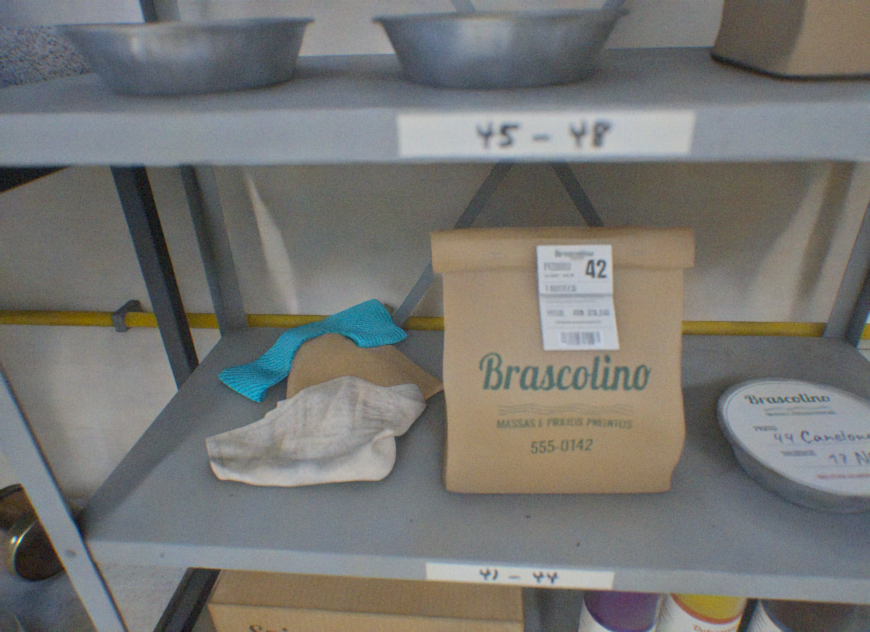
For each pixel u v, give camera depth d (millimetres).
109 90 431
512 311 526
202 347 982
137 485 582
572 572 488
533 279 531
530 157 325
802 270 828
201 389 727
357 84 419
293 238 870
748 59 426
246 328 862
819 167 758
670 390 506
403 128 323
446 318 524
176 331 825
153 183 847
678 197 793
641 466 538
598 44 381
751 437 559
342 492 567
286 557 510
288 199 841
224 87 400
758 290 849
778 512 529
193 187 759
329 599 651
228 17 731
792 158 314
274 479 572
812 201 780
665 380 507
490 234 524
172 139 337
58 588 889
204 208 781
